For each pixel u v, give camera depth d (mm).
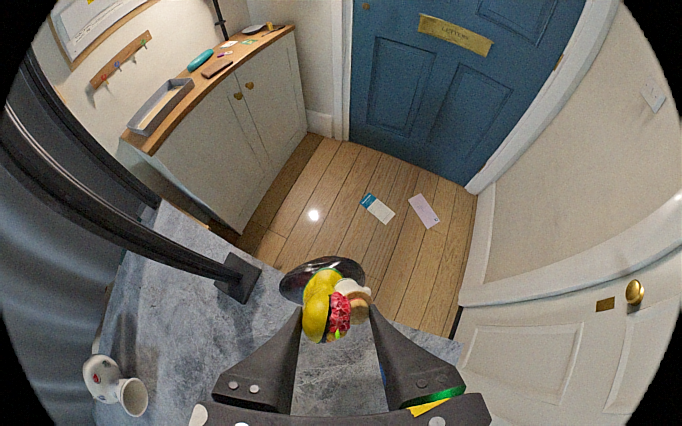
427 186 1353
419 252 1180
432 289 1096
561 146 538
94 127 376
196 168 703
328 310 125
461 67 709
